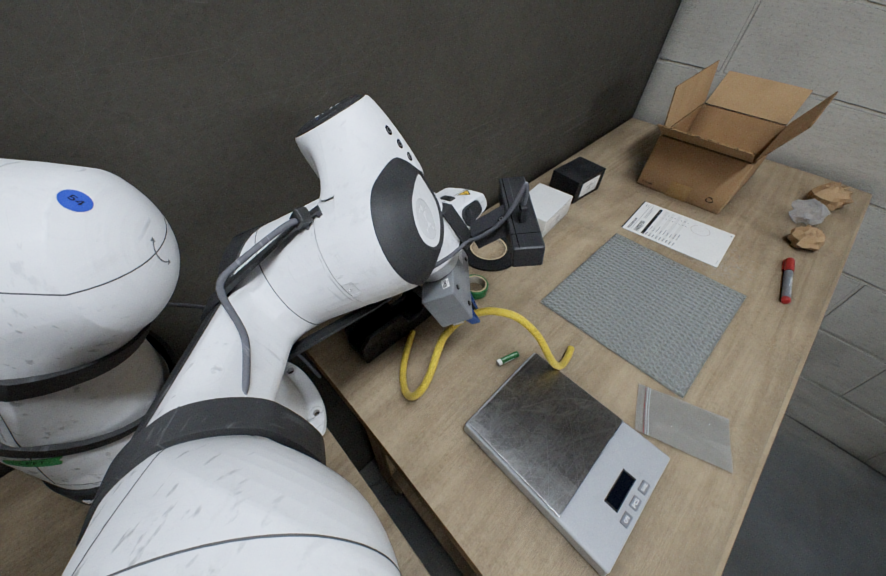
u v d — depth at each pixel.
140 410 0.296
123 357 0.245
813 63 0.938
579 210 0.900
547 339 0.635
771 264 0.777
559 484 0.455
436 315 0.420
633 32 0.956
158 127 0.367
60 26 0.291
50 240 0.172
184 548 0.098
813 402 1.348
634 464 0.478
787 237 0.817
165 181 0.395
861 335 1.147
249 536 0.101
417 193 0.273
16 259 0.167
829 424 1.347
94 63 0.315
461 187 0.780
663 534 0.451
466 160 0.741
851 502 1.241
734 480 0.494
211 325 0.241
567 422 0.507
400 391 0.564
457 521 0.453
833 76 0.925
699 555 0.438
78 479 0.291
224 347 0.228
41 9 0.280
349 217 0.245
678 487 0.486
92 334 0.199
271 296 0.272
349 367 0.591
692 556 0.438
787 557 1.138
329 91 0.465
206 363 0.215
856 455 1.332
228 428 0.152
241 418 0.157
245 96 0.404
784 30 0.946
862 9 0.836
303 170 0.496
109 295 0.192
